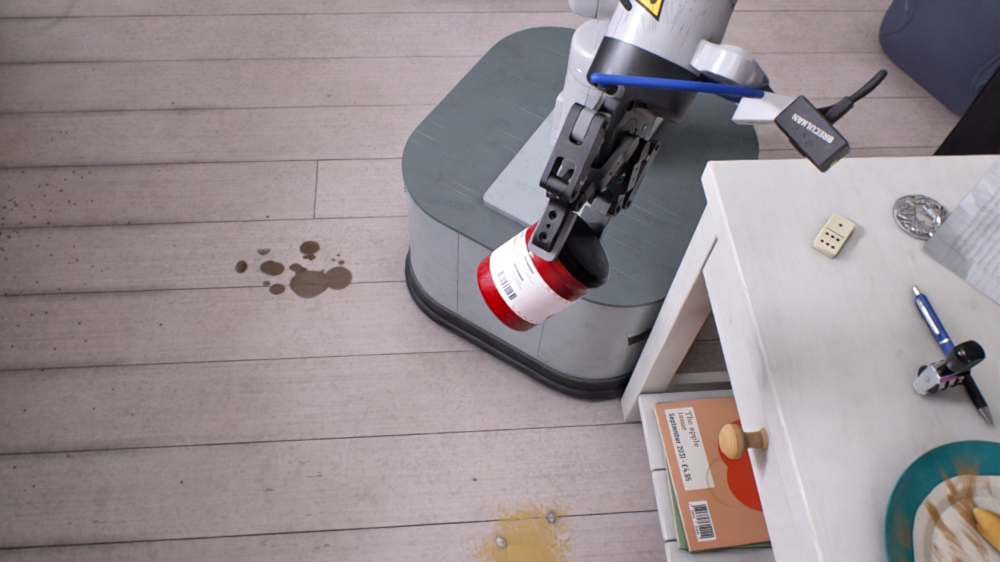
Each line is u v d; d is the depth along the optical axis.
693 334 1.025
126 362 1.285
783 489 0.693
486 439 1.247
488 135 1.191
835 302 0.727
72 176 1.483
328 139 1.564
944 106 1.708
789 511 0.683
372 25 1.749
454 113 1.212
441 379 1.298
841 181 0.807
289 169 1.518
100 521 1.148
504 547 1.159
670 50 0.507
